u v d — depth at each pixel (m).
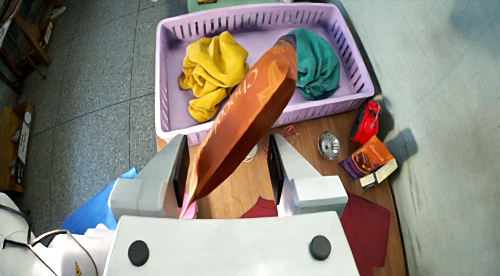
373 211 0.607
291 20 0.751
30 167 1.147
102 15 1.707
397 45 0.538
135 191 0.064
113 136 1.366
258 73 0.082
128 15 1.727
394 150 0.629
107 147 1.335
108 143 1.345
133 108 1.452
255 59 0.716
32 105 1.309
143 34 1.669
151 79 1.541
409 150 0.558
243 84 0.090
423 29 0.424
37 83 1.384
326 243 0.051
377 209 0.609
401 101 0.568
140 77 1.536
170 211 0.072
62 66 1.478
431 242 0.470
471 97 0.312
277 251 0.051
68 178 1.210
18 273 0.111
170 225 0.053
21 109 1.183
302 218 0.059
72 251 0.255
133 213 0.061
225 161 0.091
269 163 0.109
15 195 1.029
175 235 0.051
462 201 0.359
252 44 0.735
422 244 0.509
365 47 0.694
